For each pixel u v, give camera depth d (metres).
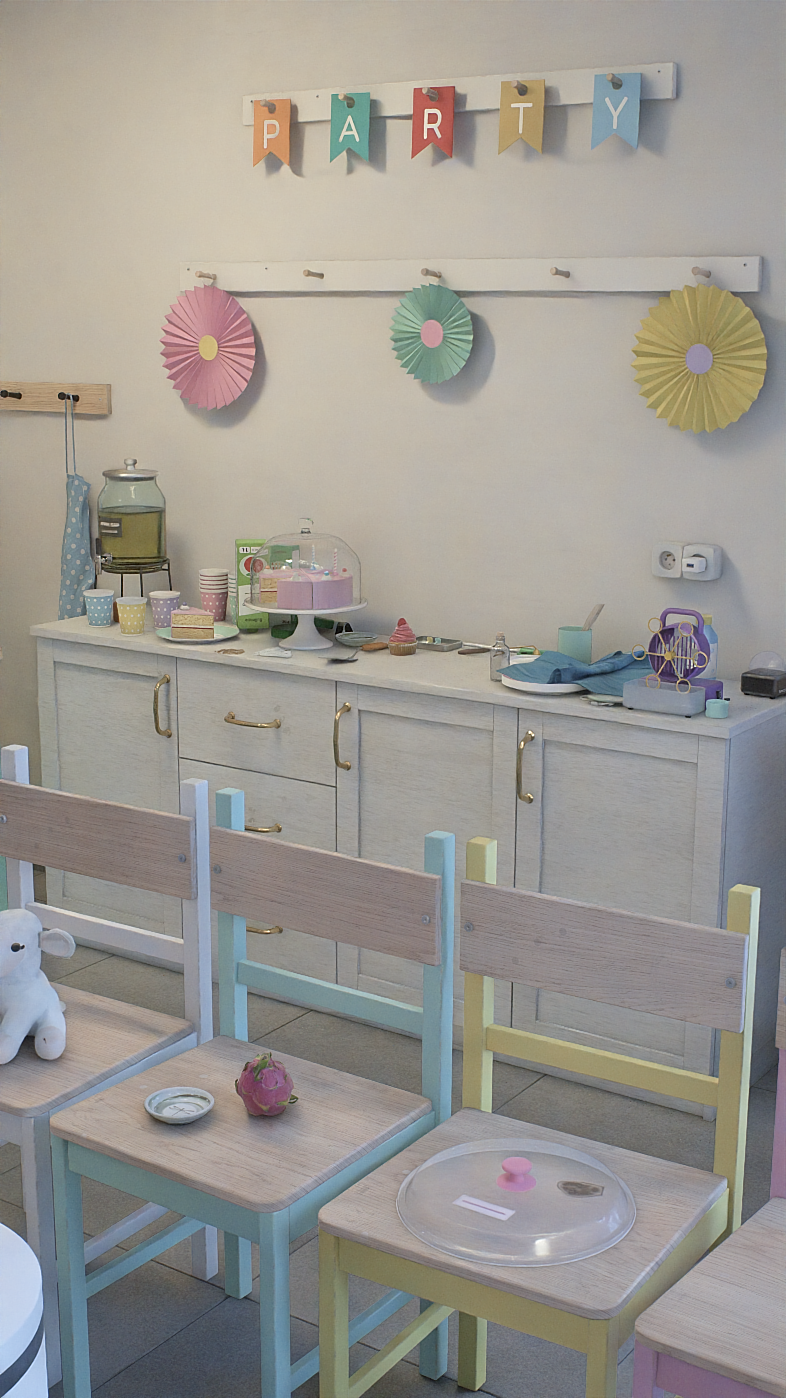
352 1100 2.485
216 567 4.391
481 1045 2.444
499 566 3.929
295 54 3.992
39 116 4.461
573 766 3.452
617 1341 2.003
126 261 4.382
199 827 2.694
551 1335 2.026
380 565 4.110
